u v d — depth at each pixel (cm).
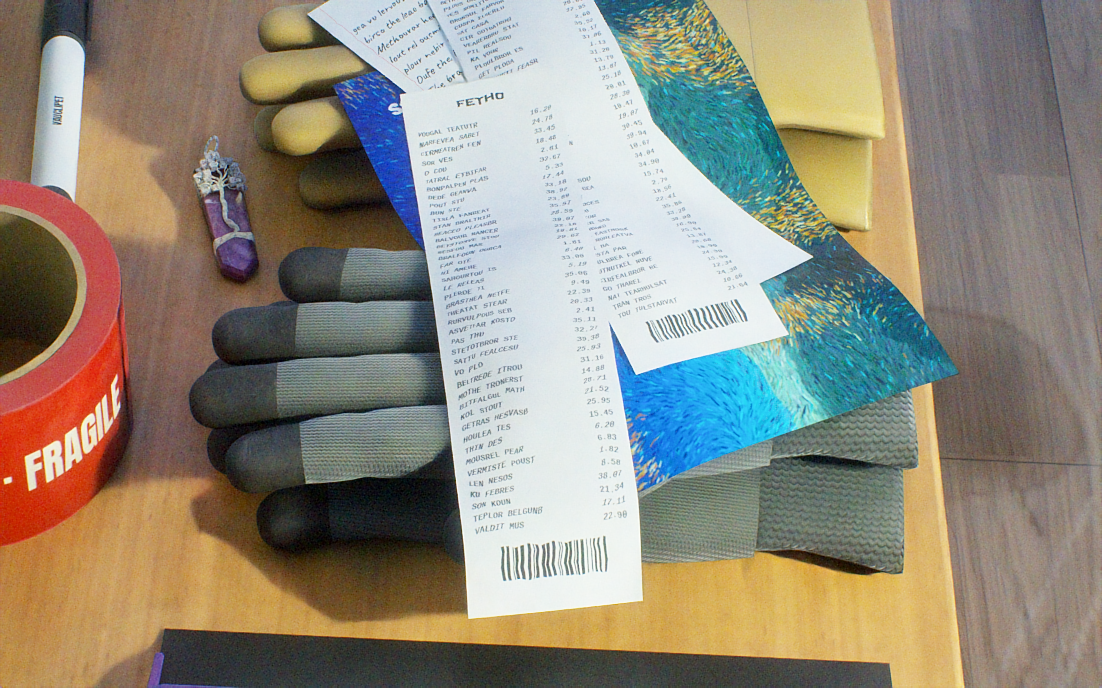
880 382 86.9
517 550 82.4
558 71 95.9
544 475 83.4
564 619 84.9
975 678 186.1
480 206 92.3
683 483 85.9
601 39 97.0
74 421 85.1
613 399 84.9
